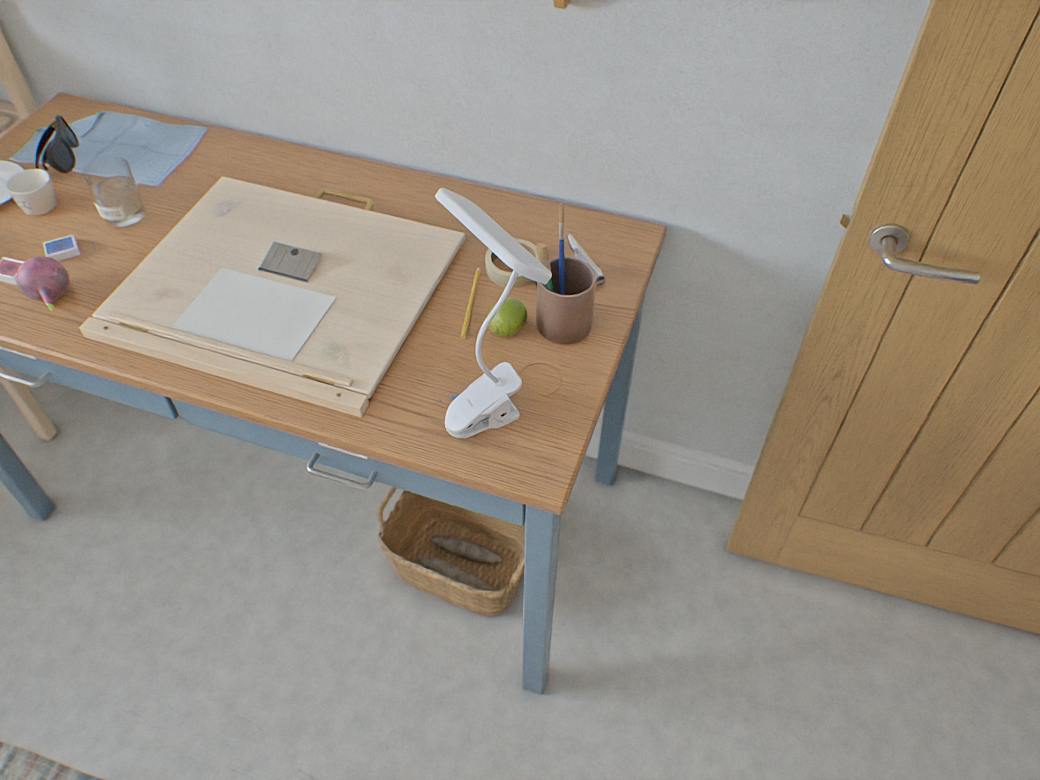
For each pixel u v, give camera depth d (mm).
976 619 1859
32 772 1648
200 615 1860
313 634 1833
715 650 1812
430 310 1388
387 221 1498
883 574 1838
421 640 1825
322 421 1242
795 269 1532
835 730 1707
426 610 1869
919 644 1822
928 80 1053
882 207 1199
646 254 1477
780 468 1681
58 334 1352
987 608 1815
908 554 1760
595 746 1686
